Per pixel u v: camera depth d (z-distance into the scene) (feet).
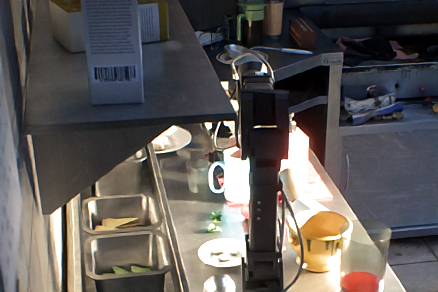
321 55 10.664
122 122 3.344
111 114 3.388
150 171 6.859
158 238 5.494
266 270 5.285
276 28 11.142
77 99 3.541
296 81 11.224
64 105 3.476
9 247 2.406
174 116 3.377
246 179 6.770
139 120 3.354
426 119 11.549
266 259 5.234
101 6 3.281
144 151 6.717
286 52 10.684
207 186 7.195
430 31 13.160
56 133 3.669
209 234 6.445
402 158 11.894
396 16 13.038
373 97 11.928
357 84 11.815
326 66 11.335
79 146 3.720
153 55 4.102
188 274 5.928
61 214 5.868
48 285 3.977
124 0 3.282
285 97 4.777
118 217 6.046
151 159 6.623
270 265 5.280
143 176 7.089
